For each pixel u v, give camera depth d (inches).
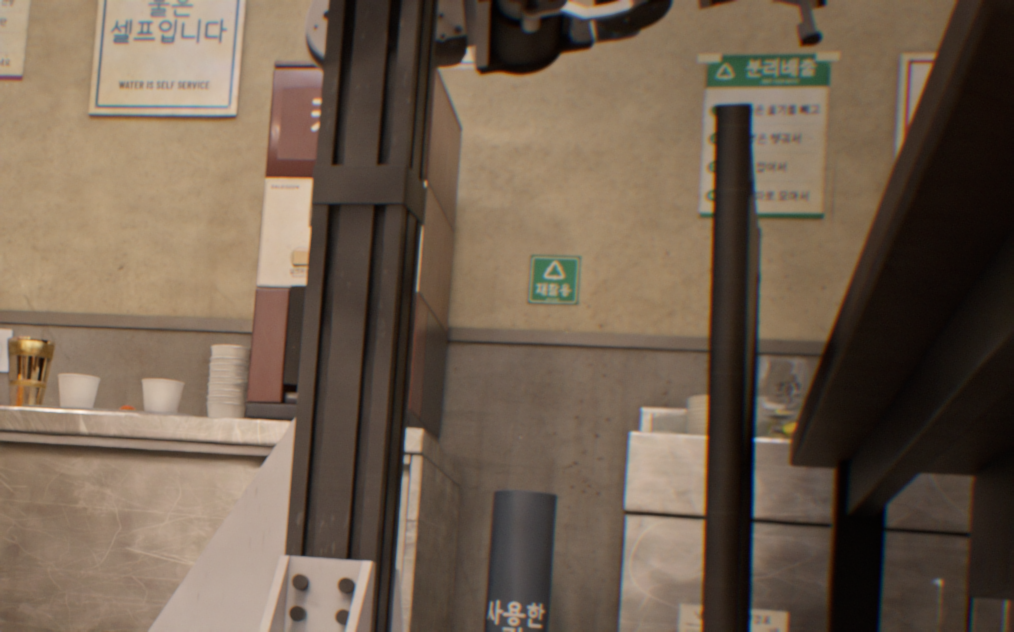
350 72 49.99
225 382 137.96
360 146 49.30
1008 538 55.23
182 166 147.74
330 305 49.56
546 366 138.51
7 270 150.96
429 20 50.51
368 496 48.33
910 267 33.97
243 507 49.44
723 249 47.77
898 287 35.71
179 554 123.93
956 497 106.28
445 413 140.21
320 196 49.48
